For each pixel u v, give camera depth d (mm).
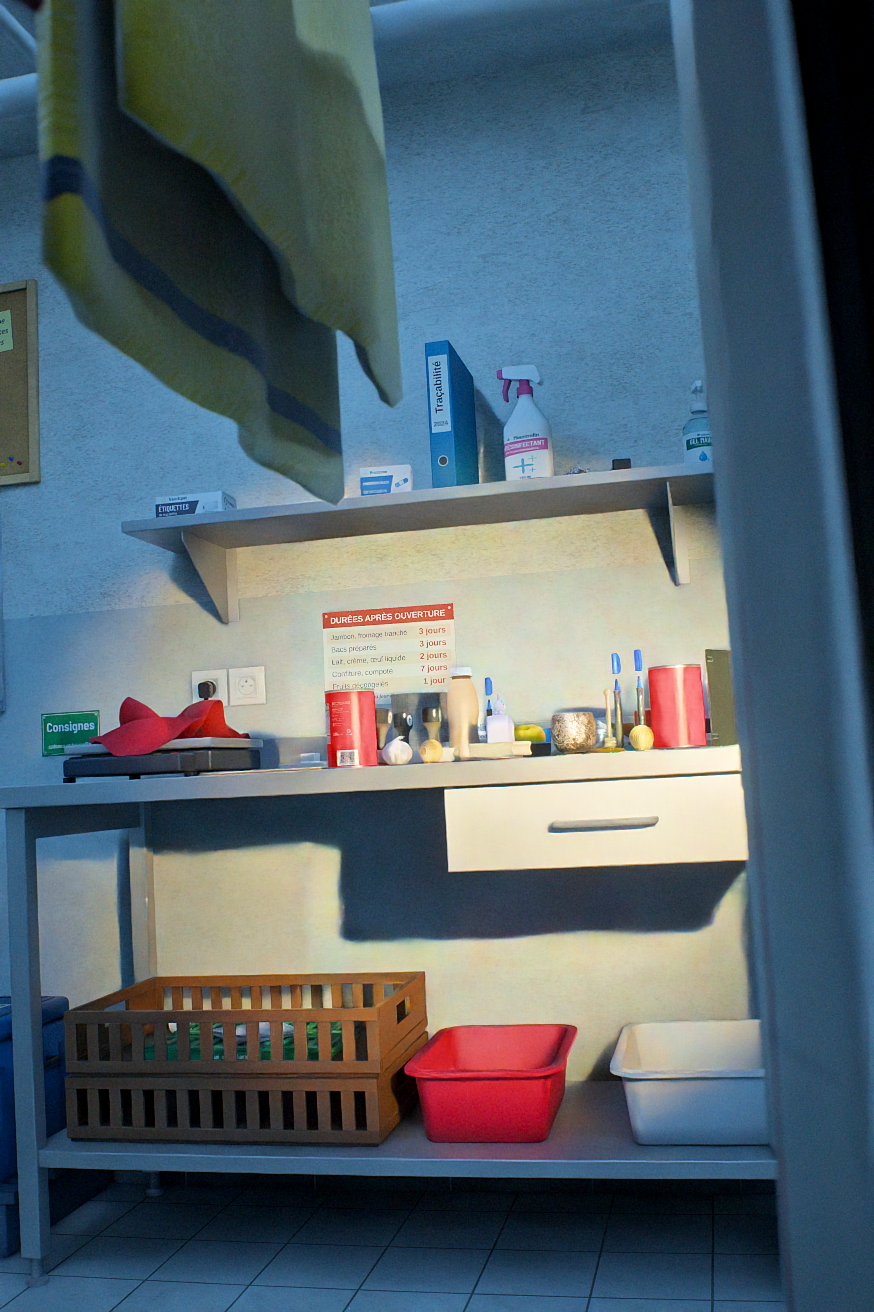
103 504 2923
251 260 339
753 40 153
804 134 284
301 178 309
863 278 195
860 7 190
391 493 2480
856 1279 121
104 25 271
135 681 2871
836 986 123
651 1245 2260
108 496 2921
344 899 2726
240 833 2789
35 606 2941
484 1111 2147
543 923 2630
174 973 2797
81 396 2957
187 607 2857
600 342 2698
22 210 3032
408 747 2155
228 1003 2765
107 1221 2536
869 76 189
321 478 398
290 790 2138
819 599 111
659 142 2703
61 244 237
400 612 2747
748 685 175
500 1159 2057
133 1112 2258
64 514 2943
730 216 163
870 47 188
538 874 2640
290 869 2757
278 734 2787
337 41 356
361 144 366
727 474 259
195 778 2177
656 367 2668
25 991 2249
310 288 327
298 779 2137
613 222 2712
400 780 2098
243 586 2832
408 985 2416
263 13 289
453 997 2659
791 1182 163
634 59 2730
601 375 2692
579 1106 2354
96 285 249
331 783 2124
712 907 2558
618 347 2689
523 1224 2406
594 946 2604
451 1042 2496
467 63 2758
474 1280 2148
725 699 2088
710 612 2605
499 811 2071
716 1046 2416
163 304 290
